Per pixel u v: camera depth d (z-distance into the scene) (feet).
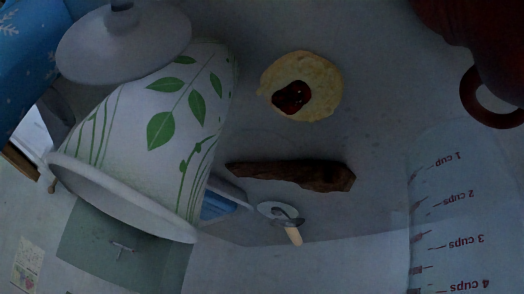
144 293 4.350
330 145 0.580
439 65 0.291
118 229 4.435
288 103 0.432
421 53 0.286
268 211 1.063
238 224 1.466
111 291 3.737
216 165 0.788
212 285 2.531
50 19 0.175
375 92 0.397
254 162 0.698
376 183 0.704
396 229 1.076
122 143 0.168
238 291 2.039
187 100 0.247
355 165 0.638
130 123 0.181
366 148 0.559
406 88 0.364
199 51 0.299
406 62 0.314
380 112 0.440
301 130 0.549
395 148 0.531
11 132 0.203
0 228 1.739
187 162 0.233
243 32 0.330
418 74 0.326
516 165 0.413
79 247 3.492
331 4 0.258
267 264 1.908
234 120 0.556
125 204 0.333
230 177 0.854
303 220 1.081
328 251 1.458
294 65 0.345
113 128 0.168
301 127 0.540
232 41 0.349
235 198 0.840
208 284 2.632
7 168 2.173
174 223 0.196
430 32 0.243
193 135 0.248
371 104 0.427
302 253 1.645
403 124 0.451
